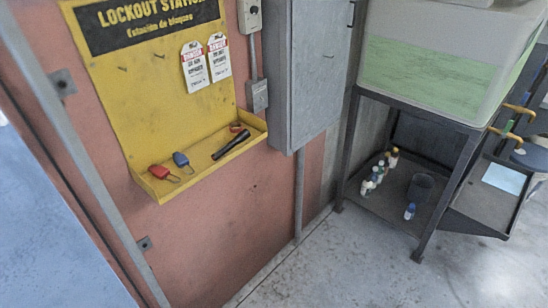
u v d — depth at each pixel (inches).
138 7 28.67
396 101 58.61
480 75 46.82
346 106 71.59
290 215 74.03
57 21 24.75
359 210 88.26
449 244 78.91
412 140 98.28
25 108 25.60
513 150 85.02
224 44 36.95
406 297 68.64
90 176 27.14
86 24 26.12
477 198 66.06
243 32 38.42
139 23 29.36
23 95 25.12
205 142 41.45
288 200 69.81
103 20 26.96
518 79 71.07
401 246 78.81
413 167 90.78
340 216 86.75
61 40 25.49
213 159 38.05
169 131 37.34
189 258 51.44
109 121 31.31
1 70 23.44
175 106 36.47
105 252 38.00
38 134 27.12
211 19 35.07
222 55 37.42
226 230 56.20
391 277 72.39
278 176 61.93
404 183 85.81
